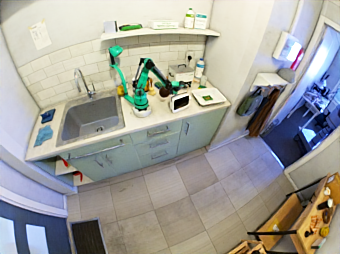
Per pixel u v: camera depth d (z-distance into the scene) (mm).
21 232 367
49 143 731
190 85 1232
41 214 699
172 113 1007
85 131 1130
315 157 1075
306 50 893
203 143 1630
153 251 978
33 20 430
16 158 529
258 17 594
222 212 1277
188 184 1500
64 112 942
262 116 1406
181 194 1415
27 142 683
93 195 1293
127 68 1114
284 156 1801
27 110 736
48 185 921
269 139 2037
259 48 708
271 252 713
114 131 857
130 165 1309
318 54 862
